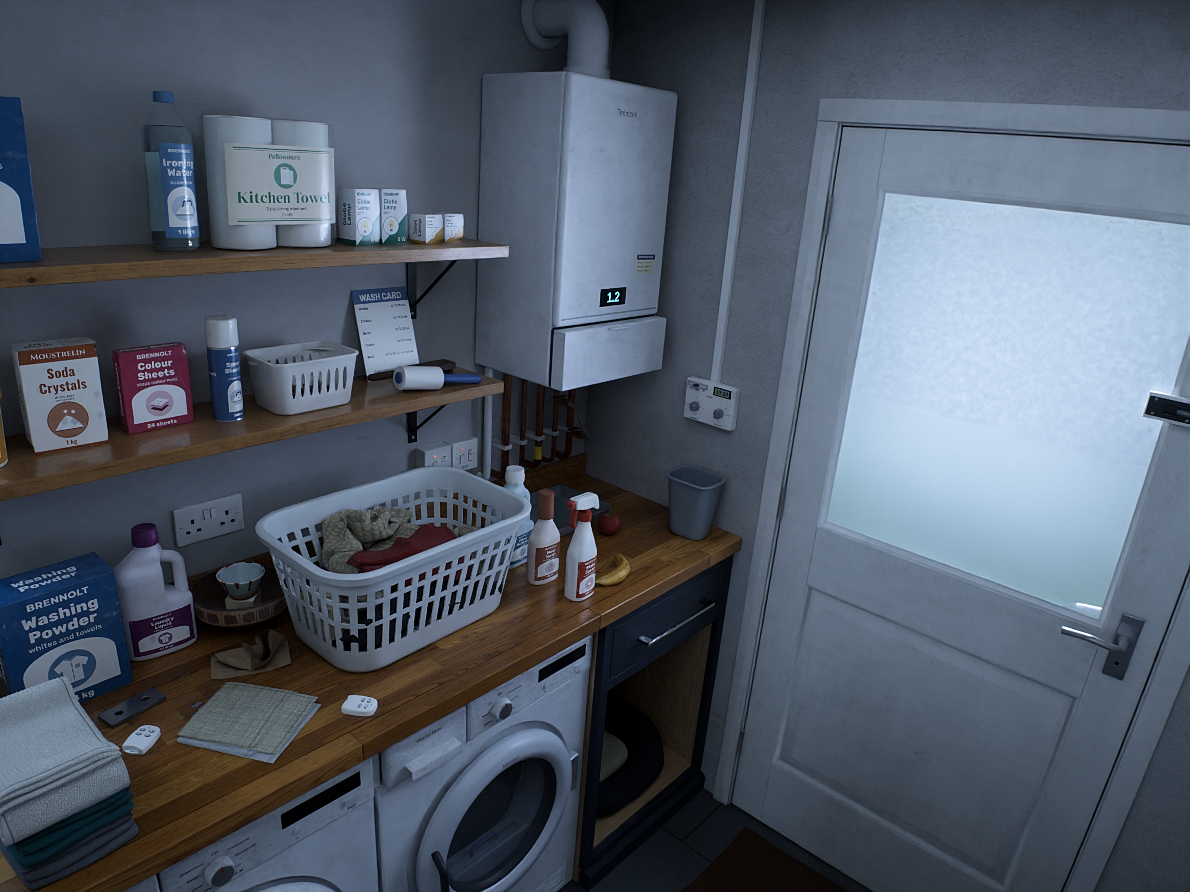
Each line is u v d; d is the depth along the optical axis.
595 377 1.971
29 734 1.068
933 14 1.587
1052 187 1.515
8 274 1.071
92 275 1.154
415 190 1.809
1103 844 1.683
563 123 1.713
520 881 1.920
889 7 1.642
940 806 1.960
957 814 1.933
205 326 1.409
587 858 2.087
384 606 1.442
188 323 1.507
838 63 1.743
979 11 1.529
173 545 1.606
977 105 1.559
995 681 1.803
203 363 1.551
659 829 2.329
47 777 0.977
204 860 1.190
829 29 1.739
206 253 1.330
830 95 1.771
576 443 2.512
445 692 1.467
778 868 2.209
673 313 2.198
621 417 2.410
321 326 1.727
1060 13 1.436
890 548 1.917
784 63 1.827
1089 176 1.468
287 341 1.676
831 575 2.036
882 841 2.094
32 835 0.972
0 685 1.312
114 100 1.303
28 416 1.225
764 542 2.137
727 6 1.891
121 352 1.325
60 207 1.288
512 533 1.663
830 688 2.113
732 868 2.198
